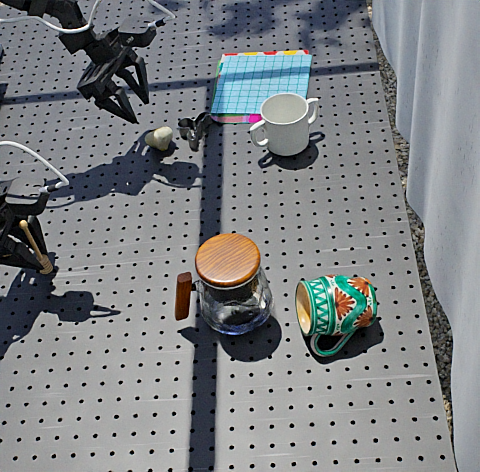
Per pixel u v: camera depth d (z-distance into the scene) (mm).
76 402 992
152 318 1066
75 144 1332
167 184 1239
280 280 1083
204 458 920
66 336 1063
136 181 1252
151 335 1047
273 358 1000
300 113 1252
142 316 1070
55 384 1014
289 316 1041
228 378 989
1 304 1115
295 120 1272
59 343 1057
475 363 743
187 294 989
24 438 967
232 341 1025
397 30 1280
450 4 804
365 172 1203
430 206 1006
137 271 1125
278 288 1074
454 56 781
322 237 1126
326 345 1004
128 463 928
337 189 1186
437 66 900
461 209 848
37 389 1012
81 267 1144
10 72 1498
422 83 959
